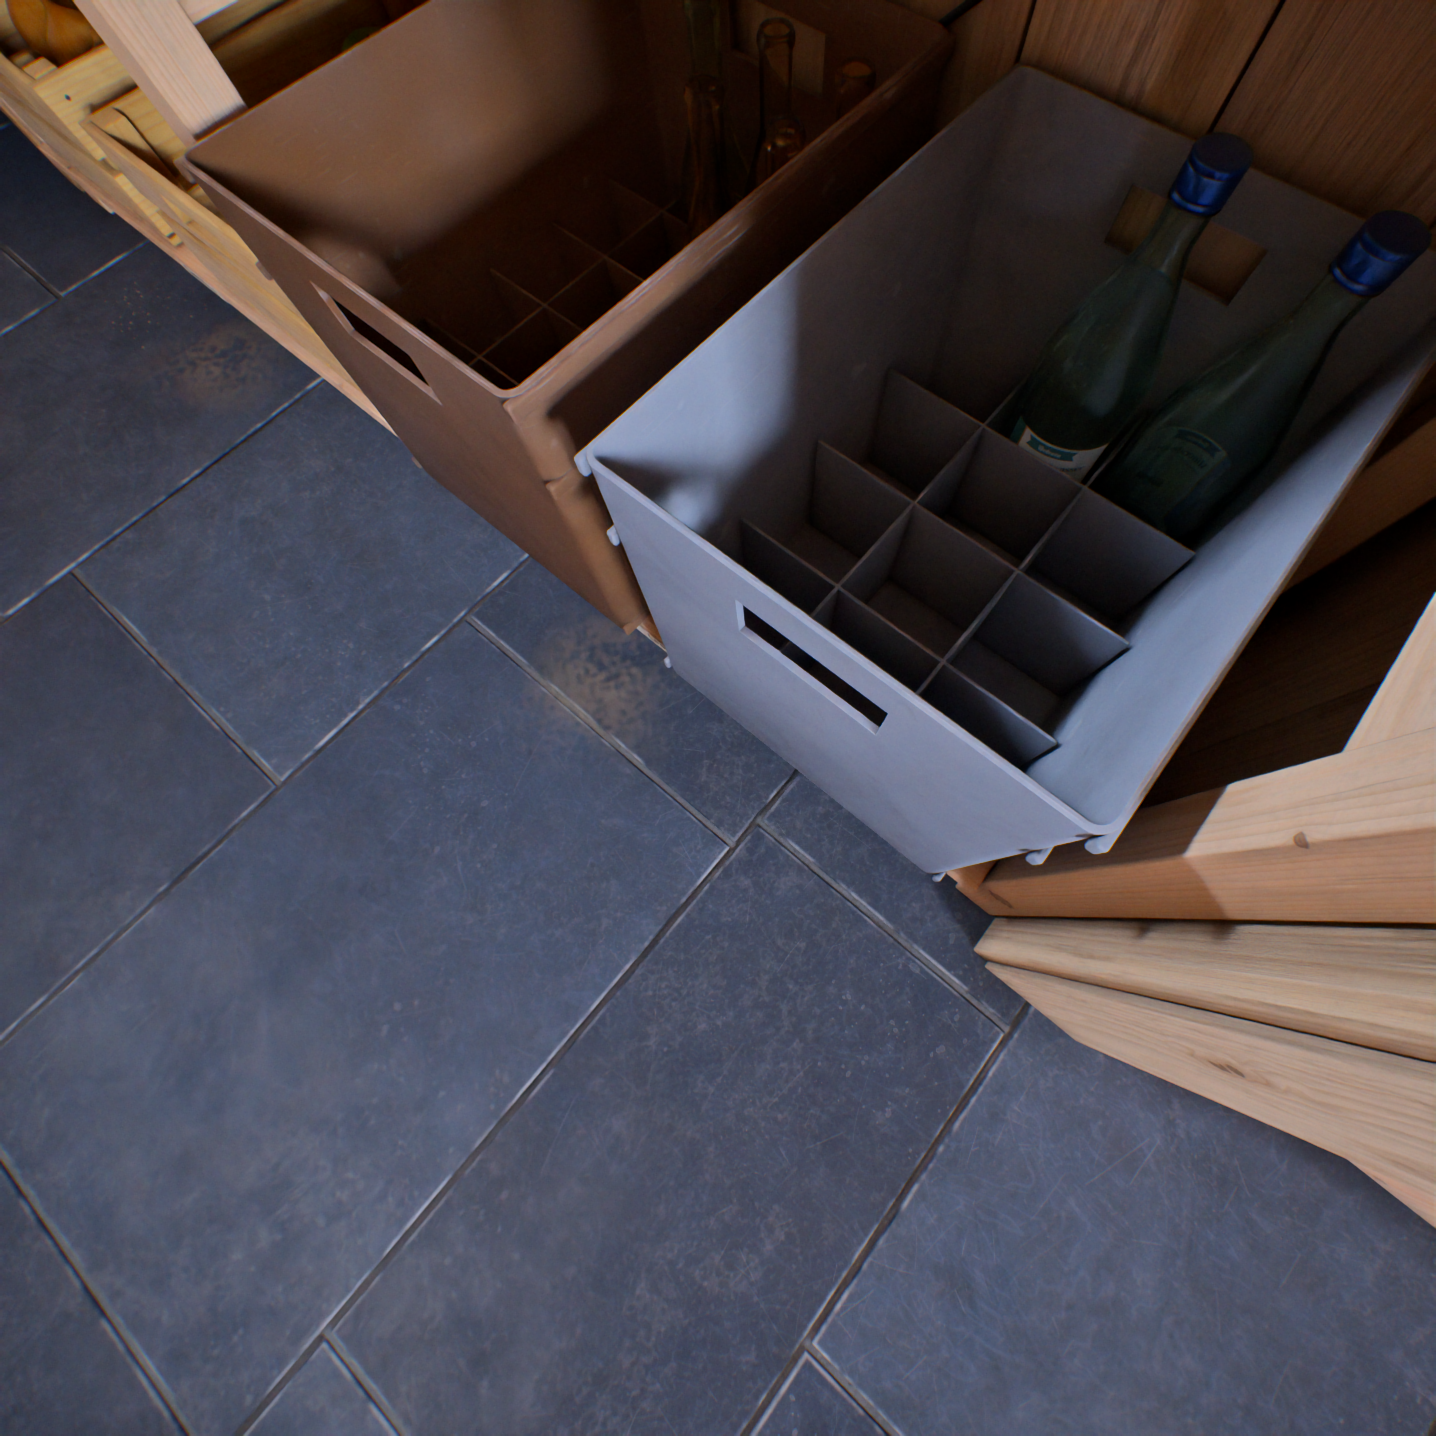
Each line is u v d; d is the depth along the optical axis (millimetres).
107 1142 545
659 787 637
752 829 625
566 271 627
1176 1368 489
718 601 336
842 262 378
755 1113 546
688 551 308
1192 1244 513
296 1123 548
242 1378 494
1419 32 304
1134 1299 503
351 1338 501
